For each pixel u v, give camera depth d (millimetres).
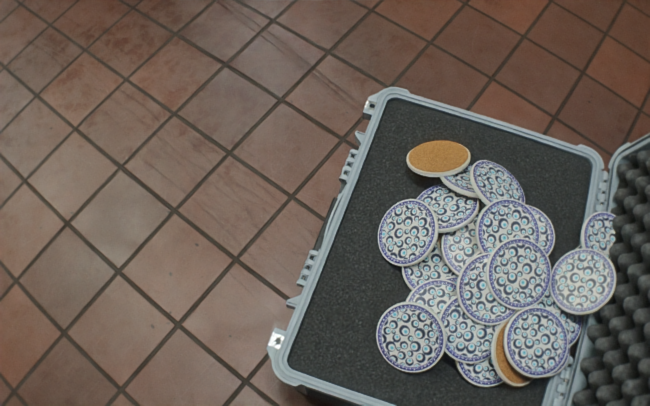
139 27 1349
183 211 1134
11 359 1011
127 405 974
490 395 817
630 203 851
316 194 1140
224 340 1023
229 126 1214
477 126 1014
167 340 1025
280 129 1206
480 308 814
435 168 924
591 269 821
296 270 1075
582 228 871
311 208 1128
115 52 1318
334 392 824
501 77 1246
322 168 1164
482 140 1001
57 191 1164
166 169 1176
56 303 1059
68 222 1133
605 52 1275
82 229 1125
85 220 1133
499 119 1199
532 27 1309
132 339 1027
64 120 1241
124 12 1374
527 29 1306
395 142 1005
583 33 1300
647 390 664
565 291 828
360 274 907
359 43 1297
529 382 807
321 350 858
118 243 1110
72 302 1060
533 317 805
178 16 1357
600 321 827
